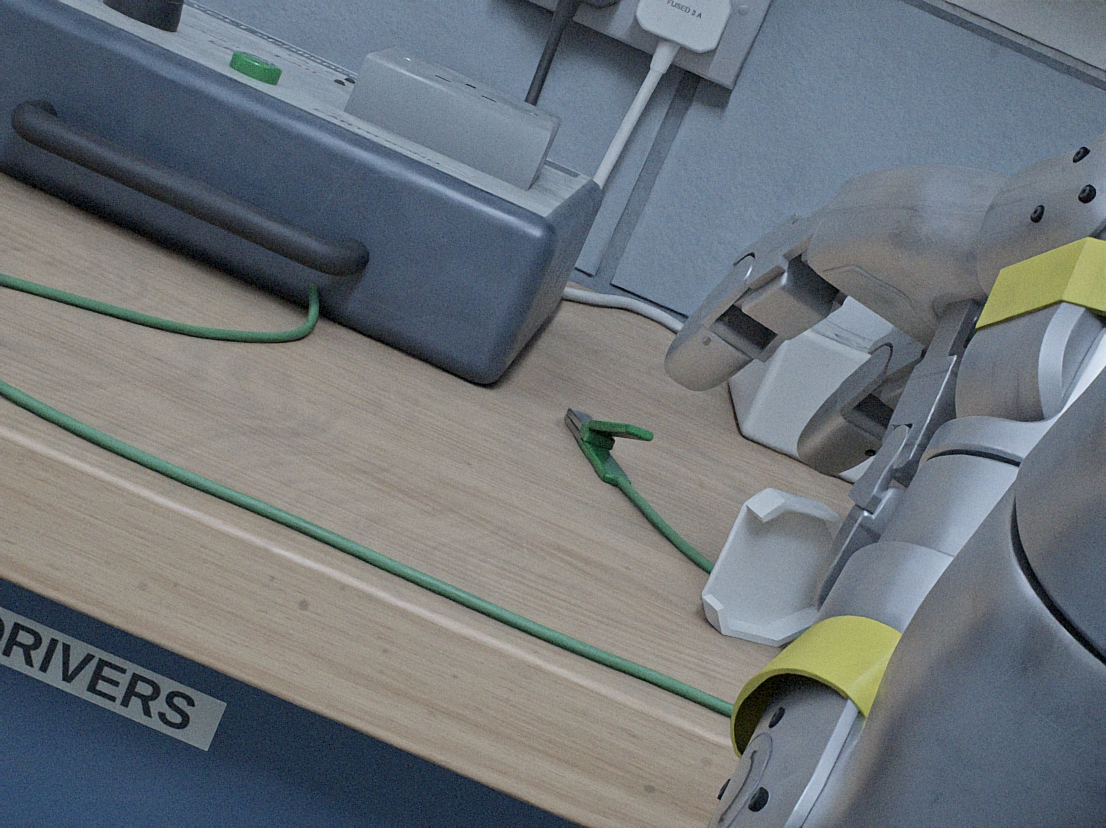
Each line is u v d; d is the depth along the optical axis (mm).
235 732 656
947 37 1214
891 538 510
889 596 487
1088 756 388
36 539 598
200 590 598
